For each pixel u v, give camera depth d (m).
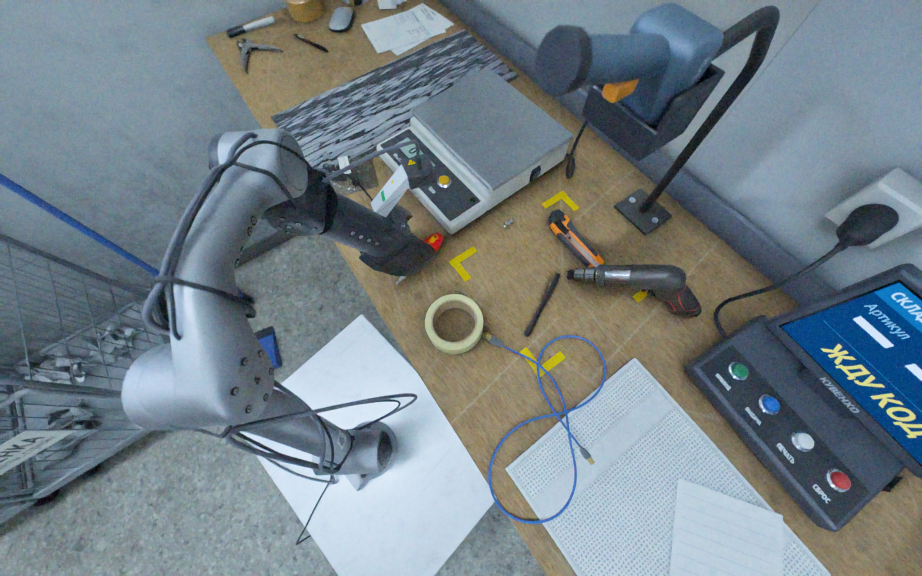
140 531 1.250
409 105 0.821
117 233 1.238
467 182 0.673
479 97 0.719
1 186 0.960
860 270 0.518
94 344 1.302
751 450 0.513
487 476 0.506
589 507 0.486
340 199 0.431
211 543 1.231
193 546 1.229
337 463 0.493
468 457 0.635
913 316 0.376
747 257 0.634
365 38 0.934
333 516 0.602
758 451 0.493
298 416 0.305
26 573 1.207
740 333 0.548
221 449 1.355
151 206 1.235
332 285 1.633
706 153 0.615
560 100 0.809
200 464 1.335
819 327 0.458
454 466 0.629
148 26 0.891
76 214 1.118
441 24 0.951
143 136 1.064
